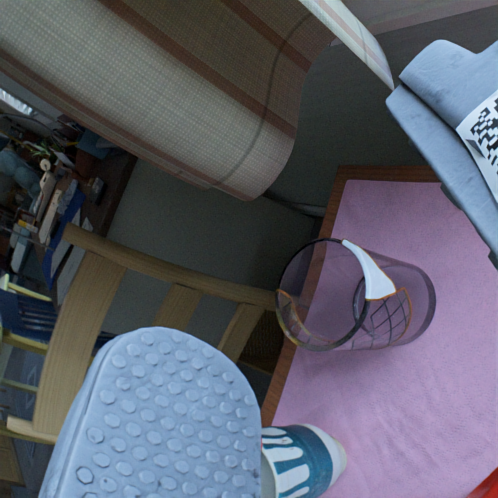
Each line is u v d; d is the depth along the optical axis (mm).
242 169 176
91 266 405
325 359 266
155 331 62
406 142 499
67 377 342
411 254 280
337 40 304
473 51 291
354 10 272
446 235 269
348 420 214
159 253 878
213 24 179
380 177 349
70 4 121
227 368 65
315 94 450
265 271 1113
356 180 366
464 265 243
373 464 174
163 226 904
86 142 959
